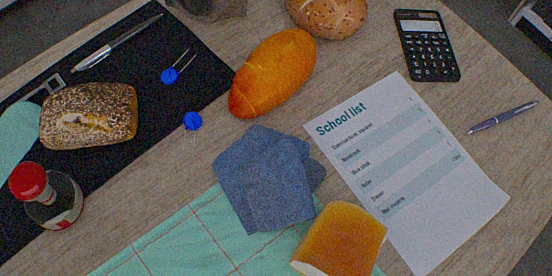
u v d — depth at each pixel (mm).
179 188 434
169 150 452
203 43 513
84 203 421
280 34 468
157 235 410
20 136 445
